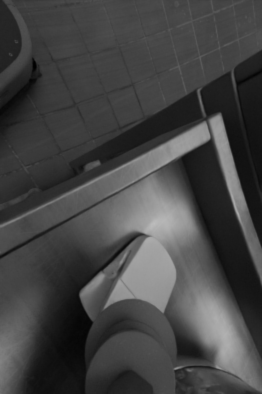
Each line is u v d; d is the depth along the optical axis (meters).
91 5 0.920
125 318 0.074
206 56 1.211
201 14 1.169
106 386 0.061
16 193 0.841
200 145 0.113
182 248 0.151
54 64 0.871
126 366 0.061
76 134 0.923
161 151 0.101
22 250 0.104
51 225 0.081
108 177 0.089
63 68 0.884
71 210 0.083
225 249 0.157
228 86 0.151
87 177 0.097
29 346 0.110
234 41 1.294
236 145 0.167
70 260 0.115
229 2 1.245
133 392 0.053
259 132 0.148
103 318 0.076
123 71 0.999
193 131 0.109
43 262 0.109
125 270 0.109
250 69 0.136
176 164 0.142
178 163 0.143
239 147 0.166
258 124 0.146
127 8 0.987
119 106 1.002
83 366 0.124
